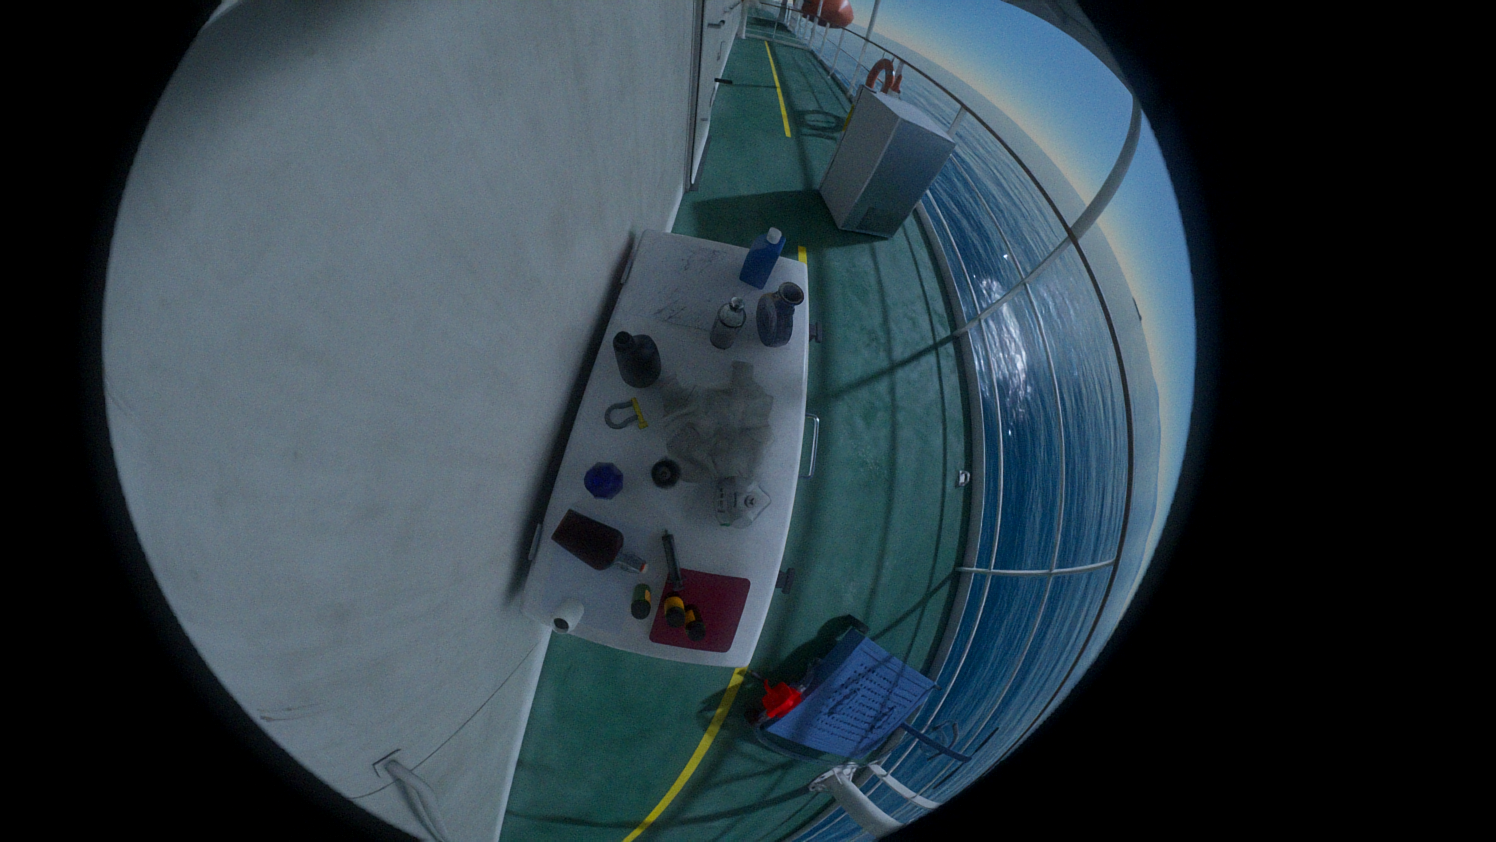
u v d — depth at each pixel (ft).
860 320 4.507
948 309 4.595
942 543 2.749
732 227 5.427
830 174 5.370
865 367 4.138
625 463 1.857
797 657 2.360
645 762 1.527
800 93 9.387
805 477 1.809
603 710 2.093
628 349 1.580
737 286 2.422
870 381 4.033
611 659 2.518
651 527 1.676
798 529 3.211
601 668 2.447
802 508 3.328
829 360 4.214
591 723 1.955
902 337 4.345
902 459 3.462
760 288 2.375
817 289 4.786
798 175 6.300
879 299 4.694
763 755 1.428
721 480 1.746
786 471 1.791
